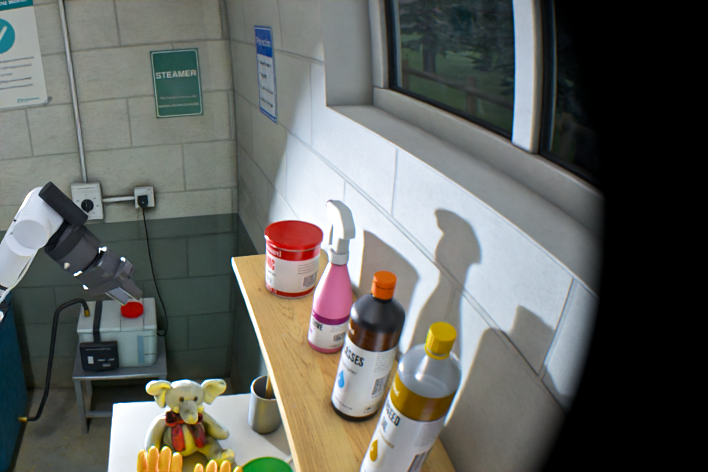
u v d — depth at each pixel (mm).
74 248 916
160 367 2220
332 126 959
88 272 949
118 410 1338
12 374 2323
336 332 728
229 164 2163
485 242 431
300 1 1017
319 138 1054
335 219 699
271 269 942
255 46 1538
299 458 565
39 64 2127
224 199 2228
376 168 759
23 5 2036
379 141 734
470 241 466
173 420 1119
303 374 720
